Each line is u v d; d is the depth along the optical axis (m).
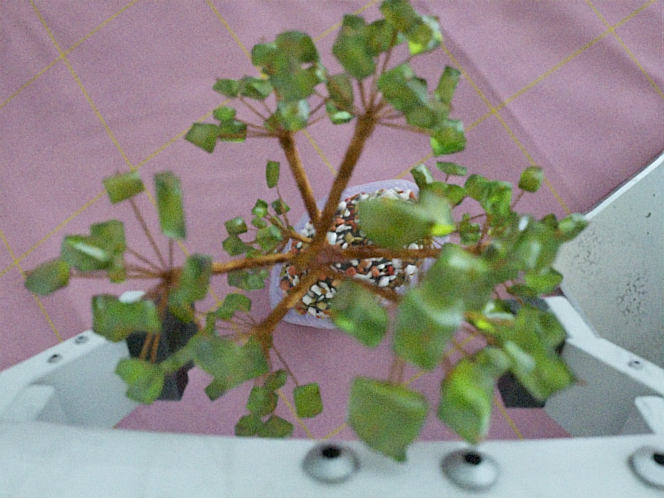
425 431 0.165
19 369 0.072
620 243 0.154
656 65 0.167
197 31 0.180
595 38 0.169
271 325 0.085
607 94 0.168
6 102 0.184
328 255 0.080
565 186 0.167
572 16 0.170
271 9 0.178
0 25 0.186
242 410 0.169
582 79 0.169
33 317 0.177
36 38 0.184
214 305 0.172
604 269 0.154
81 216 0.178
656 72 0.167
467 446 0.050
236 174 0.175
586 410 0.079
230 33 0.179
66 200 0.179
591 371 0.077
